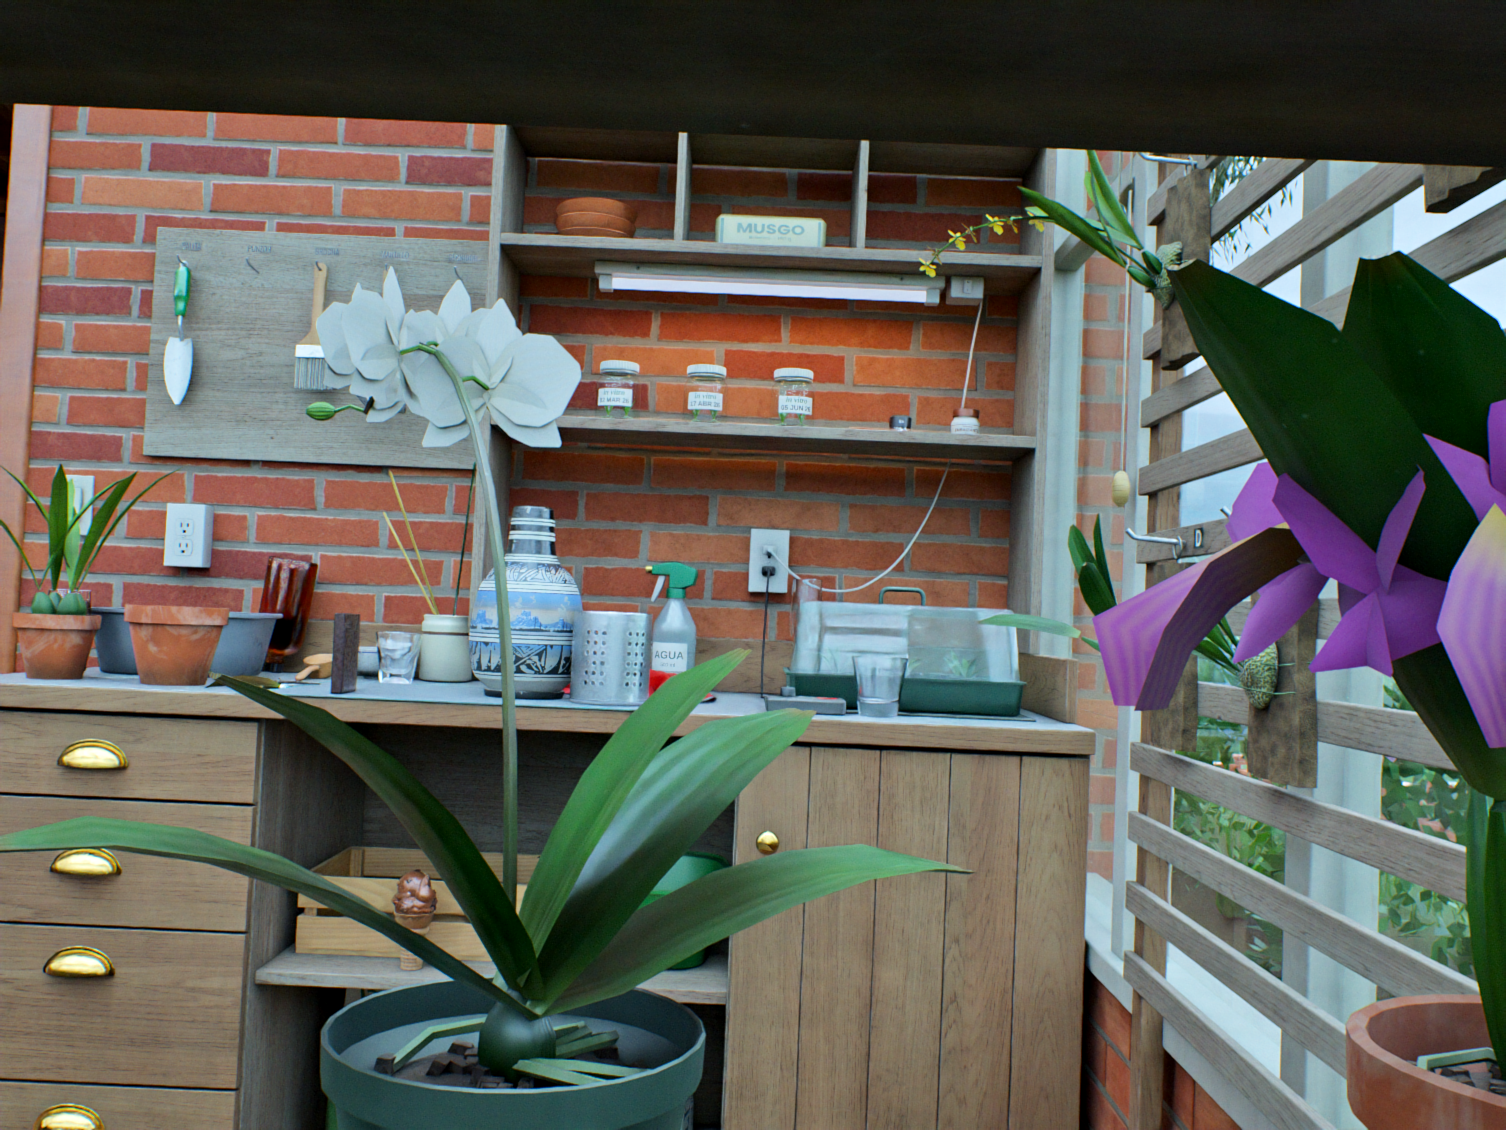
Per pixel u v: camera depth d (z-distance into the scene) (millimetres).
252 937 1965
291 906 2130
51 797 1961
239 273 2567
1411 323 354
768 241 2403
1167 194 1514
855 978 1943
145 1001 1942
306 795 2179
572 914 460
